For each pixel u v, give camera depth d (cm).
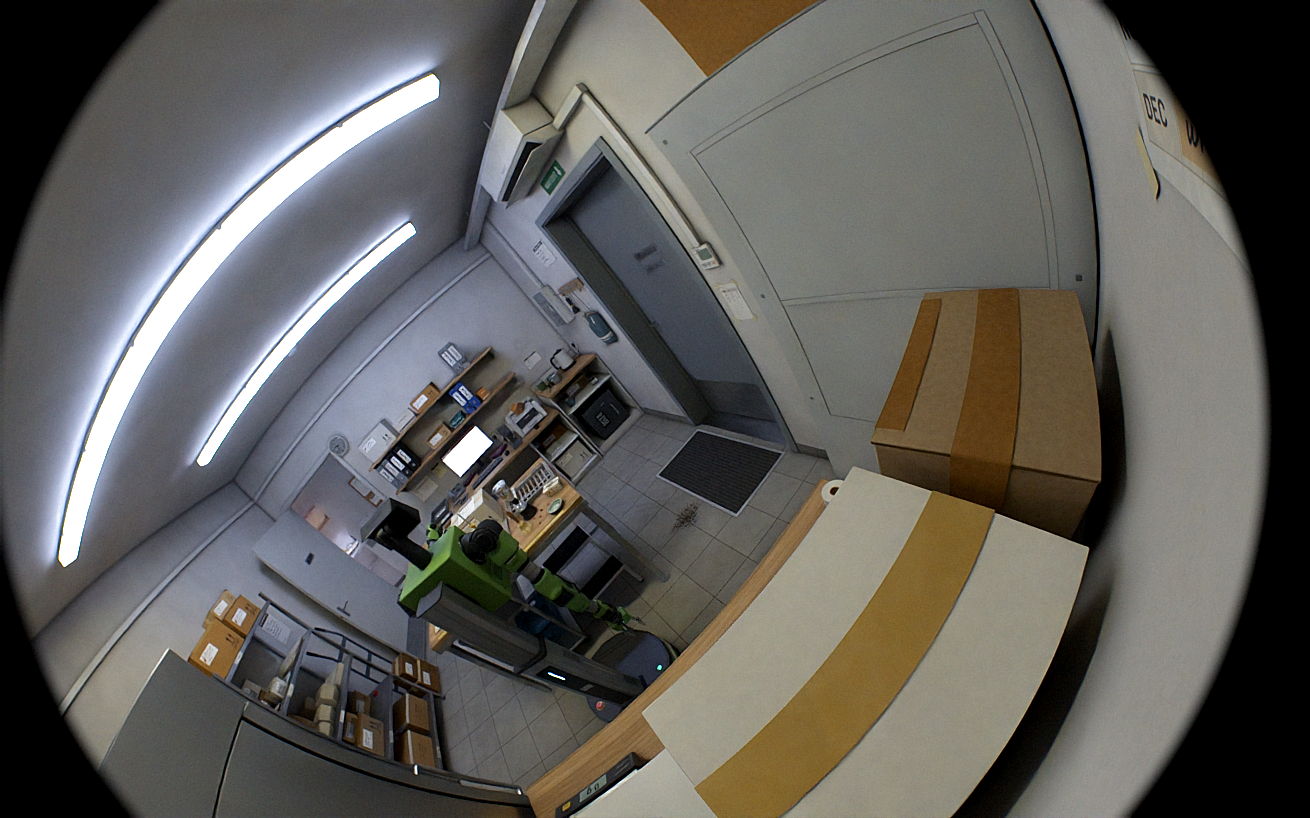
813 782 11.1
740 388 259.2
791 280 57.2
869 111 25.6
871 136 28.1
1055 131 10.8
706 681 19.8
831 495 79.8
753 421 276.3
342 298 210.1
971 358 23.0
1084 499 11.4
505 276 357.8
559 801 60.1
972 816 6.8
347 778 35.9
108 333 32.2
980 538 14.6
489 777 150.1
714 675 19.8
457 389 329.1
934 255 33.7
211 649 88.7
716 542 212.8
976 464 18.2
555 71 104.9
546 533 167.9
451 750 180.0
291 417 269.8
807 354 68.6
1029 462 14.7
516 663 104.8
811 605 19.7
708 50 35.7
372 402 313.0
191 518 156.5
